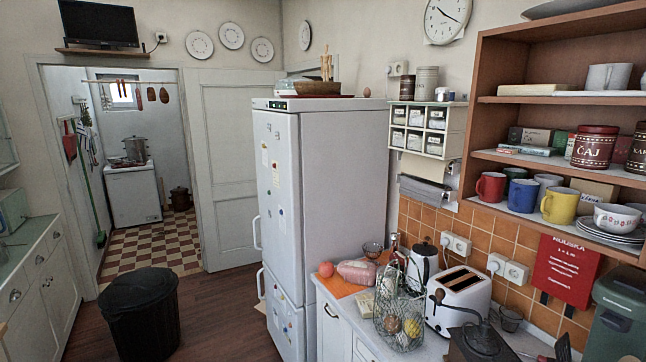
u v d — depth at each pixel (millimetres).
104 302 1877
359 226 1707
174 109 4547
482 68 952
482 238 1327
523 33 869
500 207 984
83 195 2915
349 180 1593
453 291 1129
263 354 2113
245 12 2726
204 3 2553
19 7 2033
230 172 2920
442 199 1411
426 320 1212
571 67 955
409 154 1548
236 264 3170
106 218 3777
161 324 1981
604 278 820
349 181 1595
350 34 1974
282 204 1572
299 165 1438
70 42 2105
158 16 2419
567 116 982
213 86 2656
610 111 888
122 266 3202
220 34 2649
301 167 1448
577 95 750
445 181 1451
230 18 2678
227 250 3100
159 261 3298
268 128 1581
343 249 1689
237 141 2875
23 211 2147
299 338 1687
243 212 3078
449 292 1124
